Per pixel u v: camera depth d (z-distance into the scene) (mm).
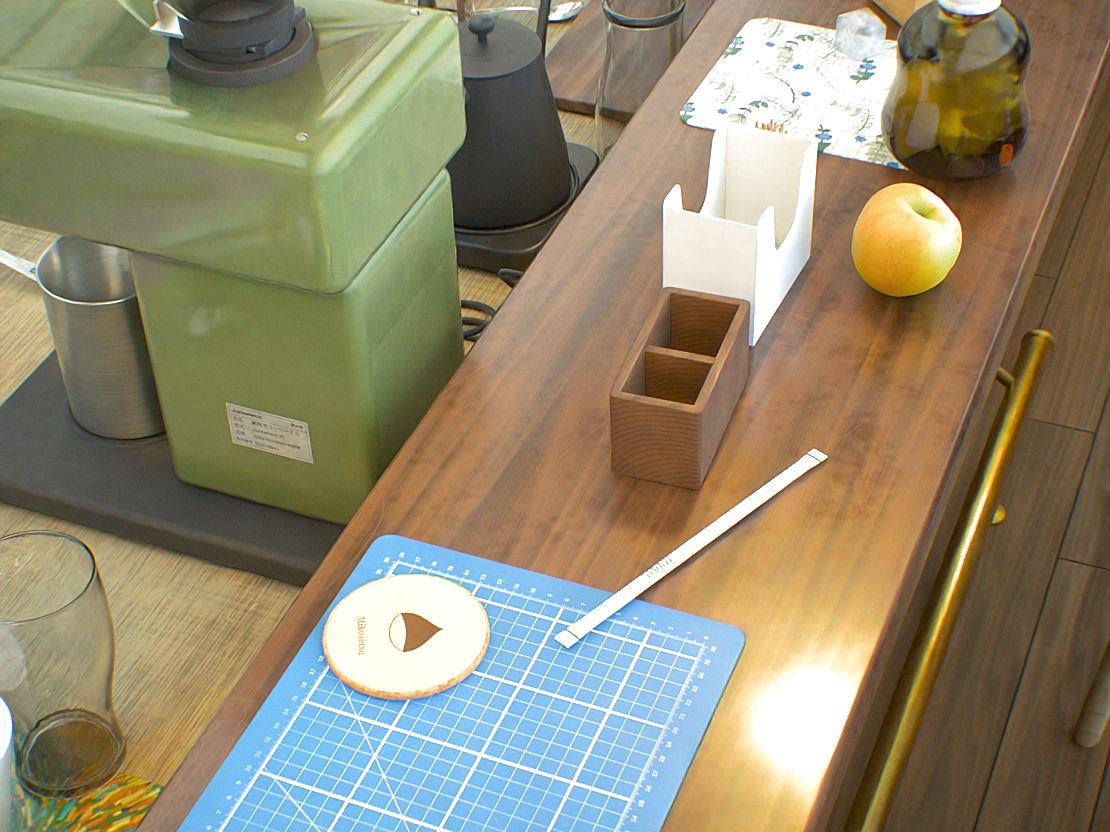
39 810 1184
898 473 1143
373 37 1183
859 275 1291
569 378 1223
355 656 1042
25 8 1231
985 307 1258
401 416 1276
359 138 1116
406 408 1281
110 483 1357
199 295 1218
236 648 1279
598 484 1147
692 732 998
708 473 1150
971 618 2465
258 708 1027
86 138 1141
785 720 1005
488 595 1079
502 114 1529
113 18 1216
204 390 1273
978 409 1210
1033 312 2932
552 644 1049
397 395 1262
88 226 1188
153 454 1379
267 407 1259
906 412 1184
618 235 1338
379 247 1174
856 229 1244
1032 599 2485
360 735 1007
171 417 1304
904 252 1223
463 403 1209
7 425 1410
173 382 1281
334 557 1111
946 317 1252
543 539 1114
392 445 1273
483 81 1514
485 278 1577
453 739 1002
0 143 1173
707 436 1129
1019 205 1343
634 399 1111
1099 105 3360
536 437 1182
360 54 1169
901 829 2223
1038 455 2690
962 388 1198
